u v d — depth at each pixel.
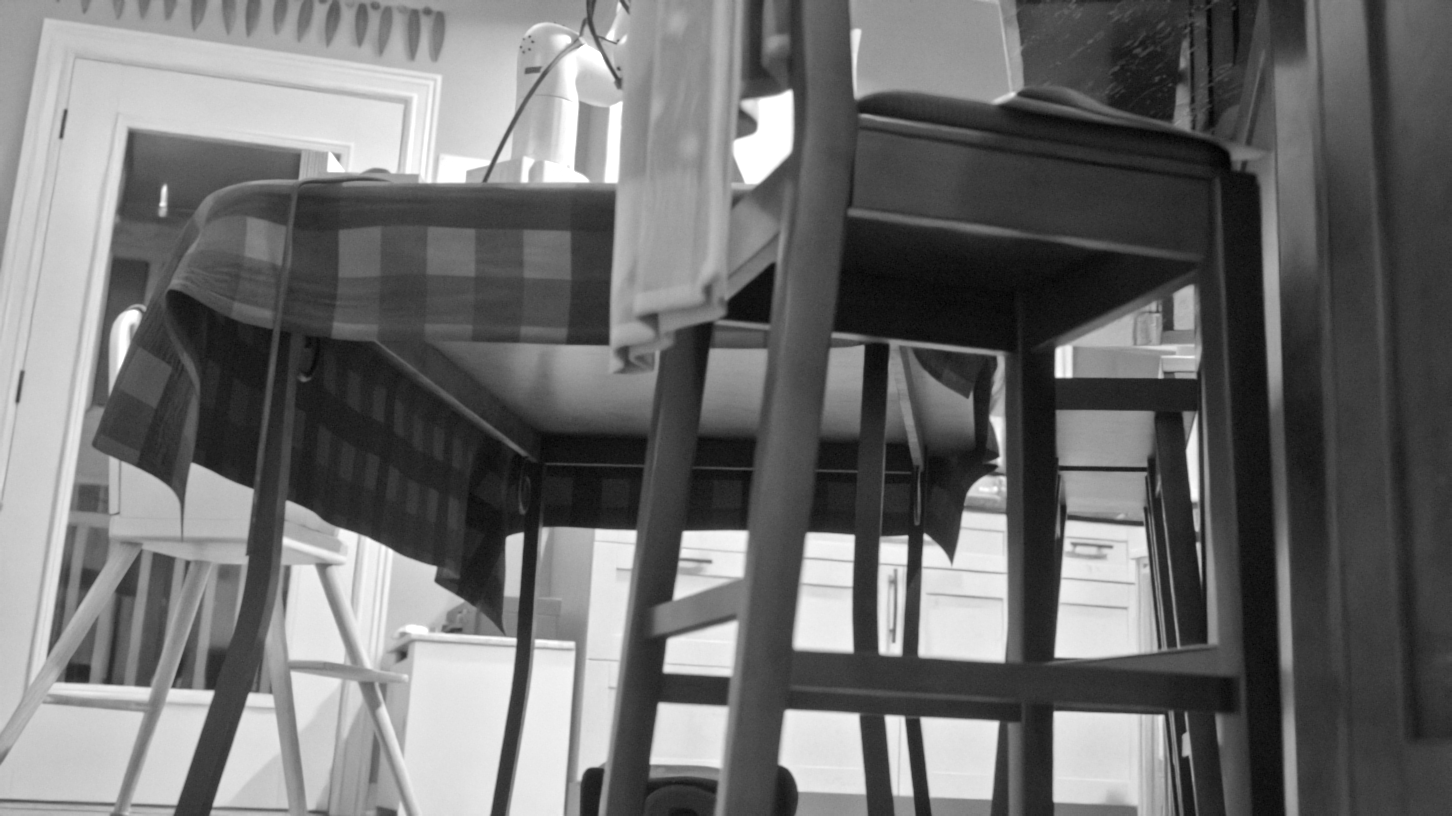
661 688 1.571
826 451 3.356
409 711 4.541
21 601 4.948
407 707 4.569
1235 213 1.423
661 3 1.500
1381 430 1.080
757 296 1.696
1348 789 1.067
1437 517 1.033
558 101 2.333
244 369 2.416
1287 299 1.627
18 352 5.098
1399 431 1.076
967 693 1.269
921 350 1.963
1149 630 4.496
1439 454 1.038
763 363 2.751
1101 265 1.624
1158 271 1.521
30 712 3.245
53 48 5.346
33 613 4.949
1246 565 1.344
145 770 4.928
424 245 2.050
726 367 2.788
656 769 2.944
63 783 4.862
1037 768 1.655
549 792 4.588
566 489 3.508
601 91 2.416
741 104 1.565
